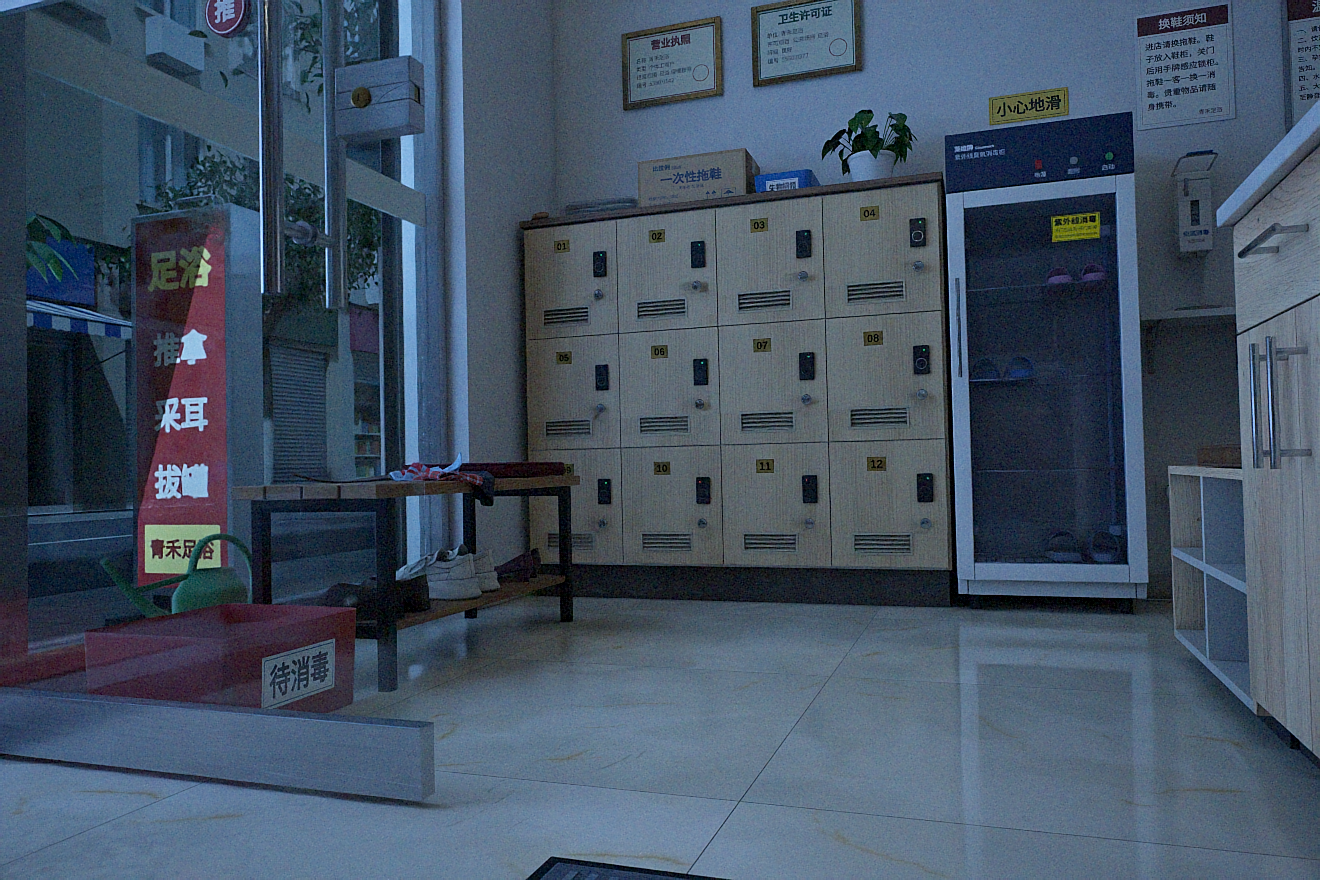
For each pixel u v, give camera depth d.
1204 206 2.978
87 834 1.248
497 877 1.090
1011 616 2.799
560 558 2.877
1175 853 1.115
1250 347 1.281
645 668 2.193
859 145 3.337
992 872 1.075
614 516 3.325
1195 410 3.063
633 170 3.731
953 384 2.904
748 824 1.233
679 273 3.259
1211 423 3.047
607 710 1.824
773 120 3.545
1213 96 3.057
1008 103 3.265
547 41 3.803
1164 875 1.058
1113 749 1.514
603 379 3.338
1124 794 1.313
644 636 2.602
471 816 1.283
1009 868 1.085
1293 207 1.226
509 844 1.185
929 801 1.302
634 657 2.321
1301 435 1.222
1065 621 2.695
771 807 1.292
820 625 2.716
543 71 3.760
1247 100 3.028
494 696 1.955
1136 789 1.331
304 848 1.186
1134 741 1.554
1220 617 1.836
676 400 3.255
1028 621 2.708
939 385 2.966
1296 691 1.274
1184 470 2.013
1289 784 1.338
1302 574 1.235
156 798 1.382
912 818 1.242
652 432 3.286
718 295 3.211
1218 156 3.053
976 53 3.307
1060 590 2.835
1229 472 1.634
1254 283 1.414
